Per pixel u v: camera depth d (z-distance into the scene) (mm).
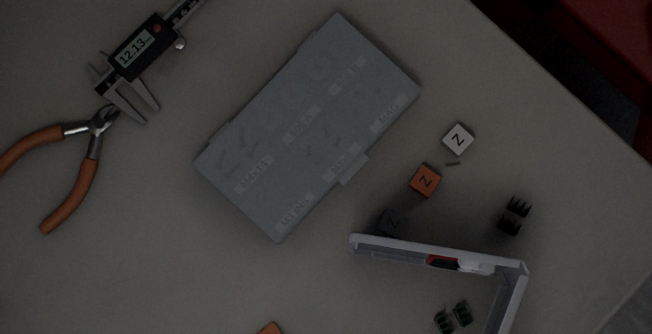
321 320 1425
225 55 1450
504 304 1401
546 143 1440
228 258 1432
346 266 1430
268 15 1454
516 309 1270
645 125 1834
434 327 1424
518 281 1257
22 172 1440
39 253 1433
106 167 1440
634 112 2189
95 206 1437
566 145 1440
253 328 1425
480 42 1450
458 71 1447
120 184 1439
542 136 1441
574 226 1433
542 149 1440
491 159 1439
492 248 1431
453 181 1437
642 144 1890
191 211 1436
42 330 1426
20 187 1439
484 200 1436
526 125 1442
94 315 1427
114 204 1437
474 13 1453
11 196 1438
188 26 1453
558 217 1434
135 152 1442
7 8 1456
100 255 1432
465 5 1454
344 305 1427
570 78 2195
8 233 1435
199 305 1427
